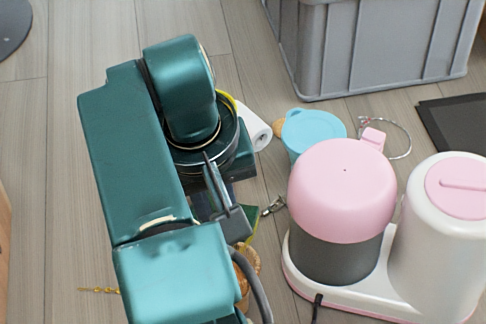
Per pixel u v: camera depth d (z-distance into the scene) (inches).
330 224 29.10
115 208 15.27
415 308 31.96
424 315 32.02
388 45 40.95
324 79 41.96
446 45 41.91
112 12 49.52
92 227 37.48
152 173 15.73
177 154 20.51
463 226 27.21
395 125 41.92
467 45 42.27
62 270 35.77
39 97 44.05
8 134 42.03
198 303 14.09
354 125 41.98
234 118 20.69
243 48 46.74
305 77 41.68
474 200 27.77
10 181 39.66
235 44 47.02
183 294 14.13
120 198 15.42
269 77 44.85
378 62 41.82
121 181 15.72
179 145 21.95
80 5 50.11
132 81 17.70
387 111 42.69
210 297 14.15
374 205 28.89
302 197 29.45
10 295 34.89
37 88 44.59
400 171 39.60
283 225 37.34
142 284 14.13
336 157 30.37
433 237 27.92
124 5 50.02
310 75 41.49
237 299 14.20
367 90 43.23
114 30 48.21
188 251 14.45
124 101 17.30
